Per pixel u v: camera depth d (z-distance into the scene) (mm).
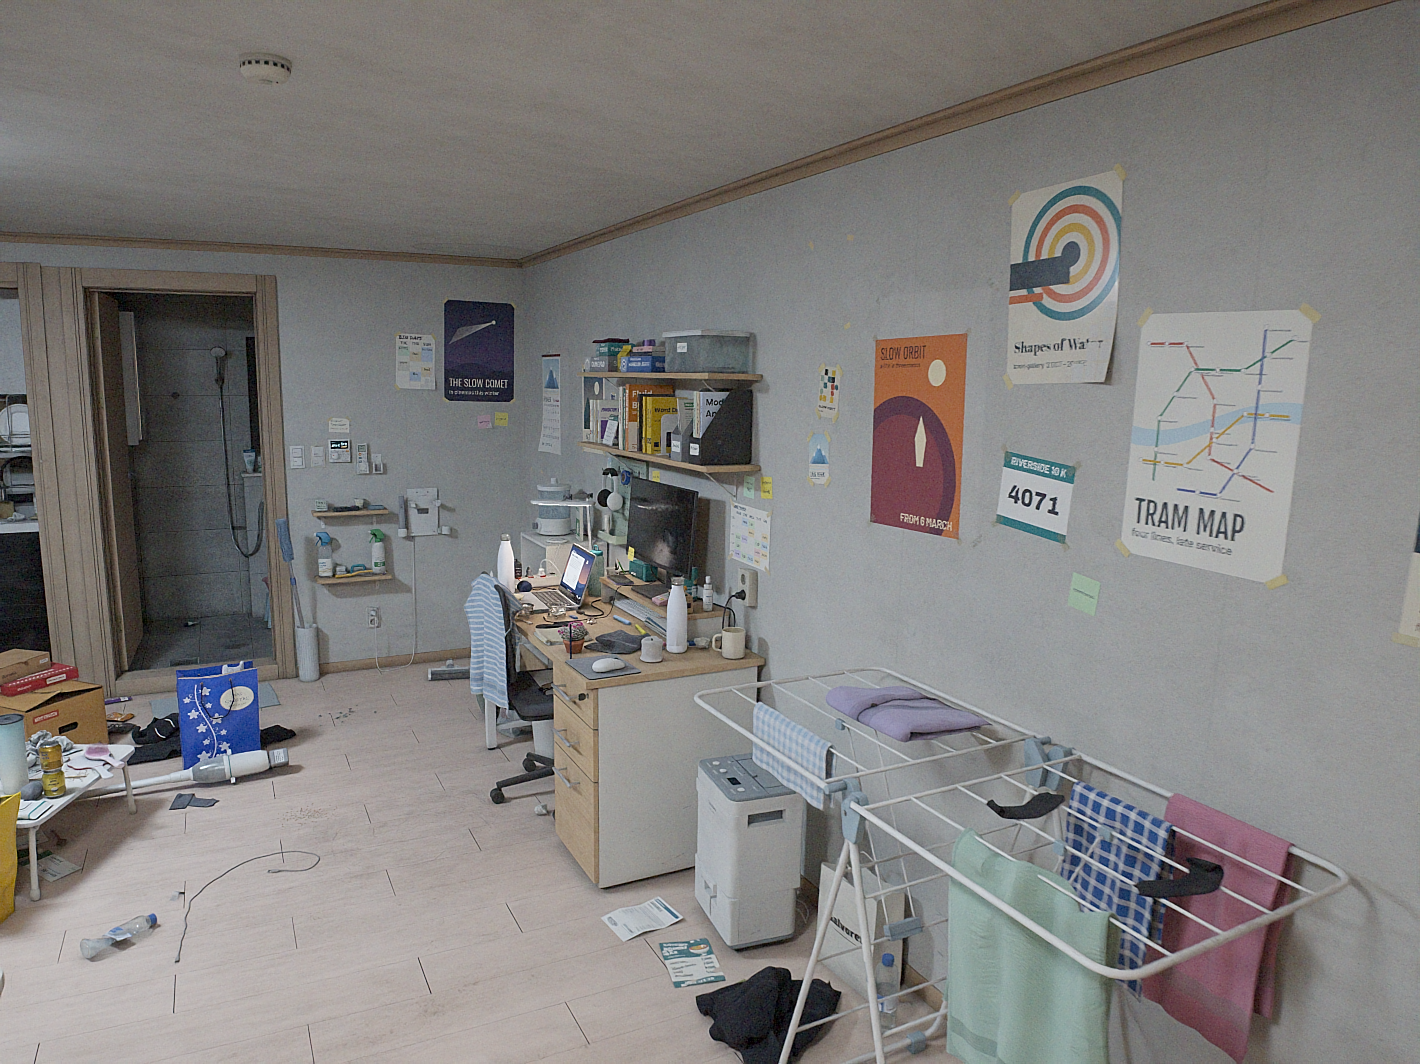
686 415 3299
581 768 3089
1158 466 1818
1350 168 1461
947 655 2403
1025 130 2059
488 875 3167
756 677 3211
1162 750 1849
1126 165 1836
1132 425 1867
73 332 4447
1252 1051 1698
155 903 2926
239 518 6422
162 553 6236
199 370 6168
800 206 2866
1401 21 1372
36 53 1844
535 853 3323
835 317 2743
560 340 4905
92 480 4591
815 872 3022
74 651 4669
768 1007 2314
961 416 2302
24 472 5810
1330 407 1519
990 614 2257
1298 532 1581
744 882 2700
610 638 3296
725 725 3185
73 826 3404
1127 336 1864
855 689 2221
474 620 3659
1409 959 1447
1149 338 1818
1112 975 1230
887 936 2070
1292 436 1579
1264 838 1601
